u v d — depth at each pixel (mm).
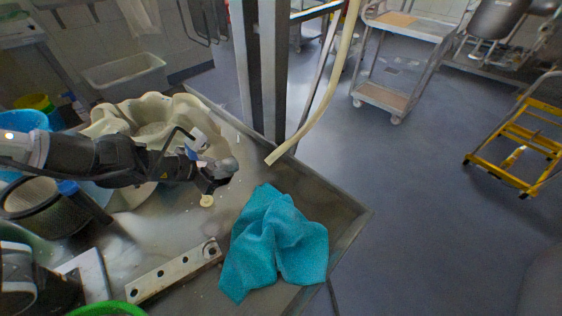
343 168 1797
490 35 2486
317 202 606
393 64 3111
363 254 1338
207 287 467
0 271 207
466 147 1990
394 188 1672
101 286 453
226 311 439
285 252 514
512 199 1625
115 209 586
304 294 447
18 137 268
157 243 528
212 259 478
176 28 2364
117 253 512
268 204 553
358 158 1876
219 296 456
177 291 462
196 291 461
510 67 2549
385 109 2129
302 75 2850
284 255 509
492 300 1189
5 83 1698
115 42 2051
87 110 1678
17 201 508
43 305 381
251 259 488
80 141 306
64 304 413
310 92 1000
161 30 2272
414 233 1434
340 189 604
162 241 531
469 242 1401
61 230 519
